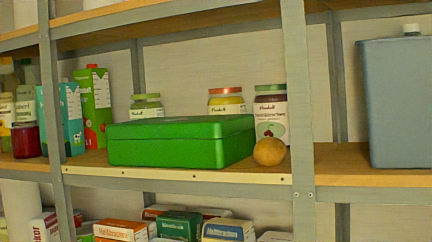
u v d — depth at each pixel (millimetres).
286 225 1008
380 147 593
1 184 1095
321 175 607
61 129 883
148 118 912
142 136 762
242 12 857
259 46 992
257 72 1002
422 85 553
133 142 773
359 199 586
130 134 774
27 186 1104
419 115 561
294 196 627
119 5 744
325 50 921
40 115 978
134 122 813
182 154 726
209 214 976
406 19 832
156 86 1140
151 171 748
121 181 787
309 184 614
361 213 921
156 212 1038
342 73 896
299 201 624
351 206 930
